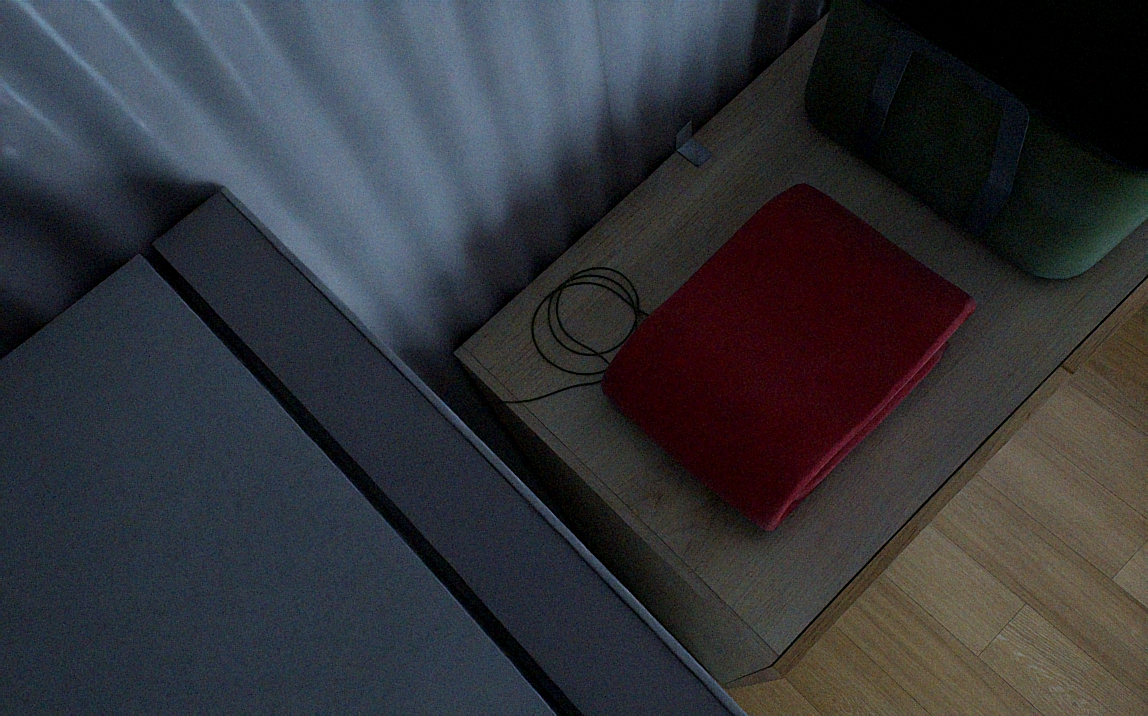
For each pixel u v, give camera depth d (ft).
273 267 2.320
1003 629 8.993
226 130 2.376
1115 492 9.336
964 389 3.723
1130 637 8.863
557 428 3.847
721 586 3.547
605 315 4.011
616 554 6.134
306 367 2.211
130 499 2.138
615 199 4.310
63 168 2.099
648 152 4.227
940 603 9.131
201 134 2.330
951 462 3.625
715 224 4.111
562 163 3.717
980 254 3.922
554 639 1.923
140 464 2.167
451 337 4.052
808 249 3.709
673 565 3.594
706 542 3.612
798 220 3.764
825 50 3.808
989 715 8.746
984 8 4.057
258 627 2.001
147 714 1.962
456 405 4.617
